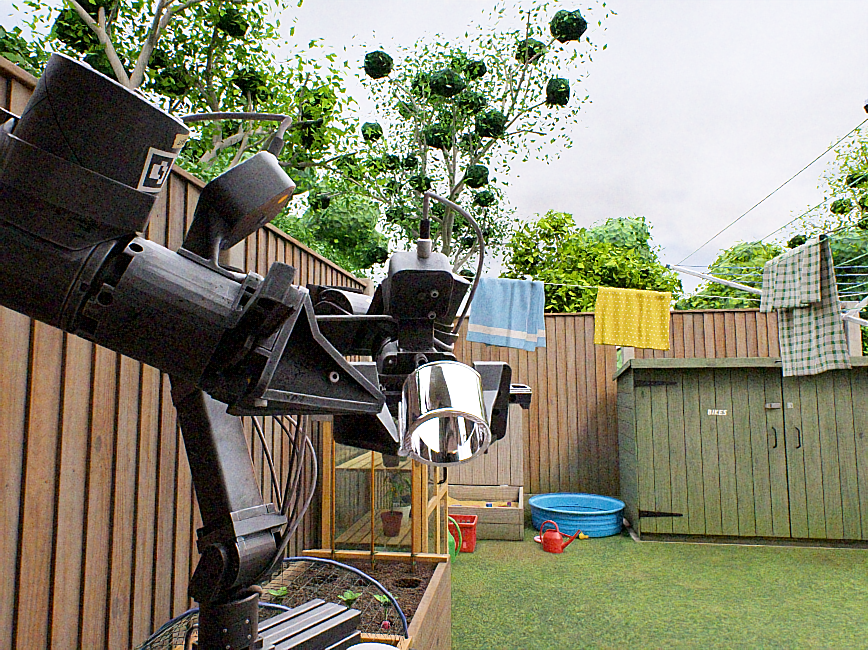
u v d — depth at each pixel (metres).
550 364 5.347
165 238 1.656
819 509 4.047
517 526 4.265
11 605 1.139
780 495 4.094
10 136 0.245
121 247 0.278
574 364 5.318
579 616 2.884
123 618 1.450
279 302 0.232
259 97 6.826
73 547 1.294
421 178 9.858
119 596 1.433
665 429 4.255
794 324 1.990
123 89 0.244
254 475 0.642
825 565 3.657
